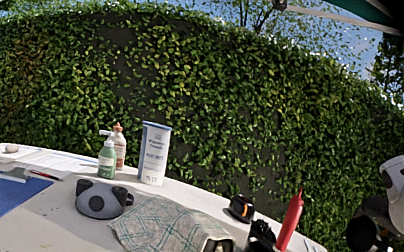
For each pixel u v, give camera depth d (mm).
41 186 648
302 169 524
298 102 403
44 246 414
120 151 793
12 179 686
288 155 597
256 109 641
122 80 1053
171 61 834
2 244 415
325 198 437
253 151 759
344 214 332
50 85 1260
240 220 528
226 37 544
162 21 720
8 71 1406
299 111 413
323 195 452
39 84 1317
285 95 458
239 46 523
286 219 352
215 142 897
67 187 658
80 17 955
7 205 541
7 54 1301
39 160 895
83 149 1325
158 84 949
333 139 298
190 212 349
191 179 1069
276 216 764
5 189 624
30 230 458
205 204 618
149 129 646
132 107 1088
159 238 356
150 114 1059
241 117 714
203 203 623
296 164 565
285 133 565
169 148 1079
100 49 1020
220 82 721
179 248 332
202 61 724
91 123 1262
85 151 1337
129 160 1237
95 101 1175
